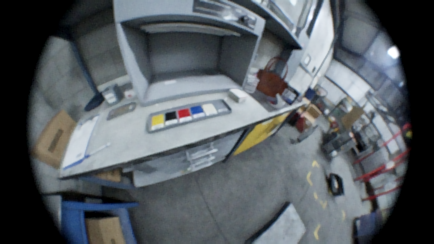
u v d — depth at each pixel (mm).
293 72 1195
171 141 262
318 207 629
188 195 782
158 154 236
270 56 938
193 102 408
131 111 306
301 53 861
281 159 1248
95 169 115
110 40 187
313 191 846
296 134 1739
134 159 194
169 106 366
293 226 486
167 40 391
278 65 1043
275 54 930
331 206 552
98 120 225
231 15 192
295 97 546
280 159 1247
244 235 530
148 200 620
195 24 235
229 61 568
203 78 552
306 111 1988
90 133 169
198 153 459
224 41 525
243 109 434
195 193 812
